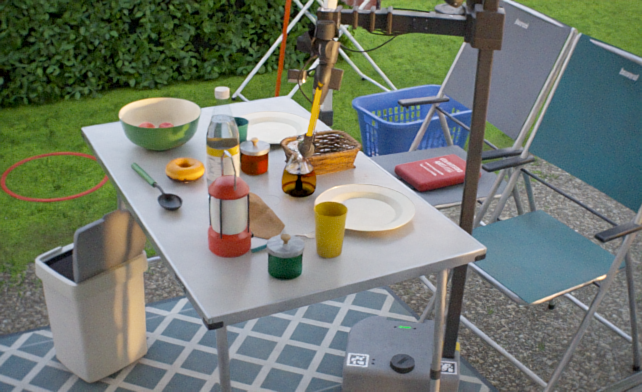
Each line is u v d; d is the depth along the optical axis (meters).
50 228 3.497
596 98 2.581
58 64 4.665
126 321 2.653
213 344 2.855
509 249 2.619
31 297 3.040
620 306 3.139
